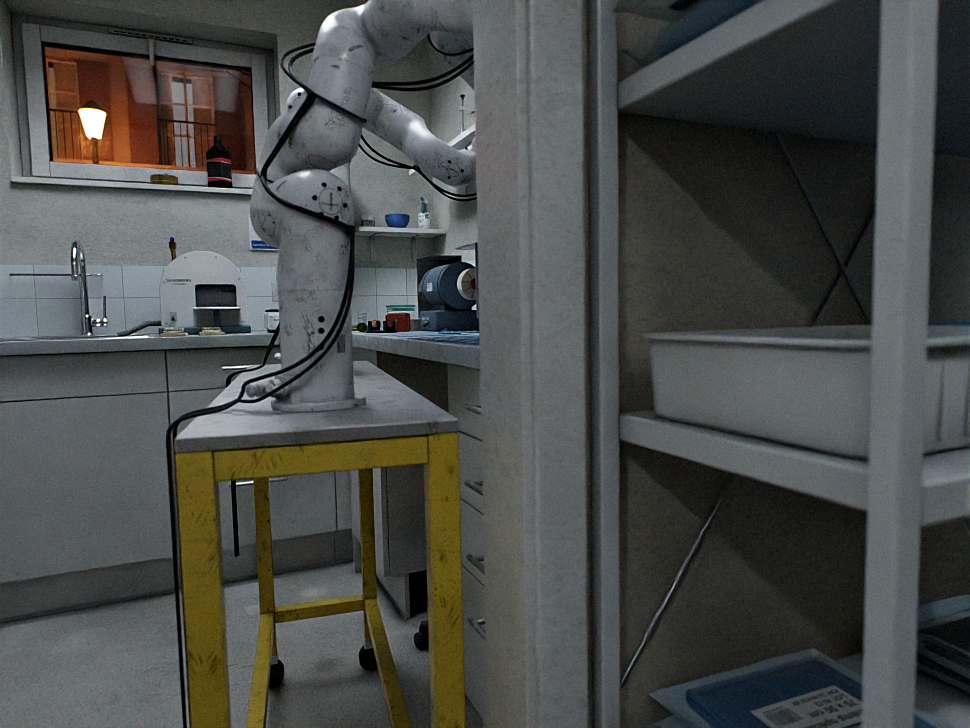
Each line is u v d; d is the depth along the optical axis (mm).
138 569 2207
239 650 1851
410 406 836
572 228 639
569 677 672
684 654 753
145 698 1626
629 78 624
